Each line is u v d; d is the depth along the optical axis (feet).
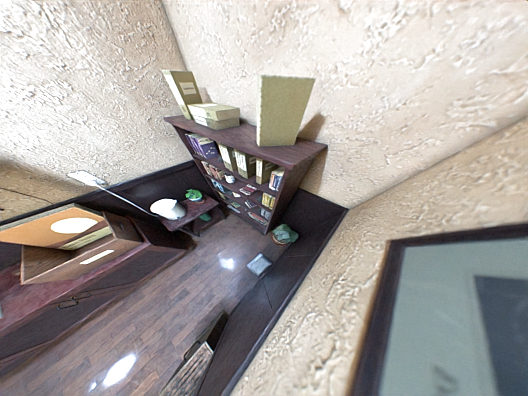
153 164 2.859
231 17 1.322
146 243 2.677
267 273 3.935
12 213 1.945
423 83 0.949
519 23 0.658
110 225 2.351
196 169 3.758
